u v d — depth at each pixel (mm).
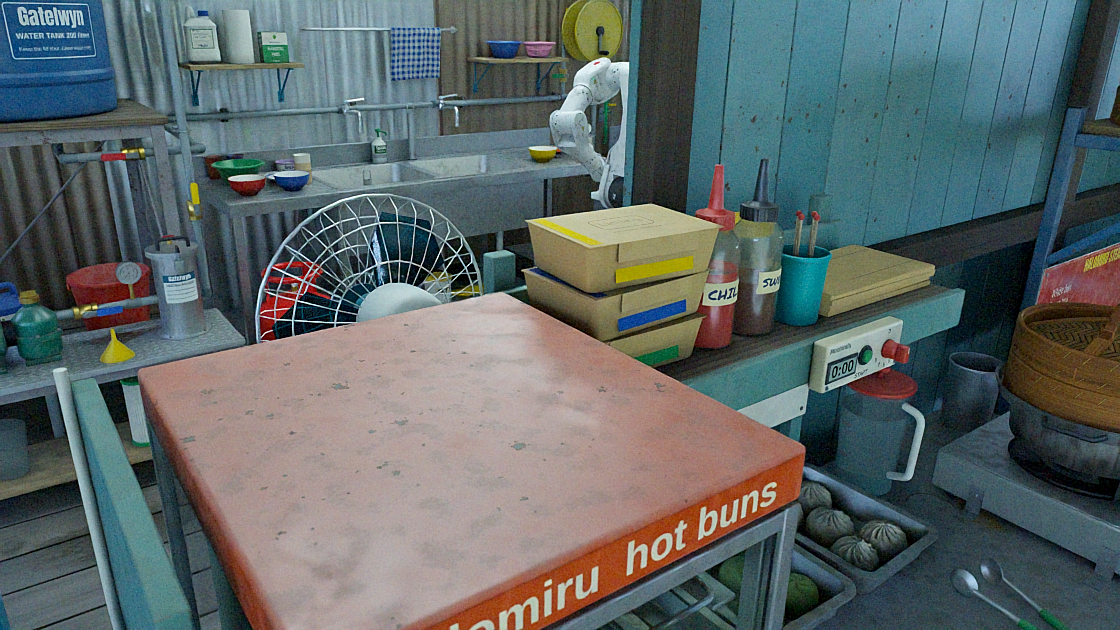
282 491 489
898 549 1194
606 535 454
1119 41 1929
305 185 3495
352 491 491
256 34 3588
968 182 1696
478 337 728
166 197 2864
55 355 2567
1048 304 1361
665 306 832
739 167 1251
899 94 1449
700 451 542
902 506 1355
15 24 2482
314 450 536
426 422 575
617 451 541
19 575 2346
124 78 3348
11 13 2467
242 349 693
